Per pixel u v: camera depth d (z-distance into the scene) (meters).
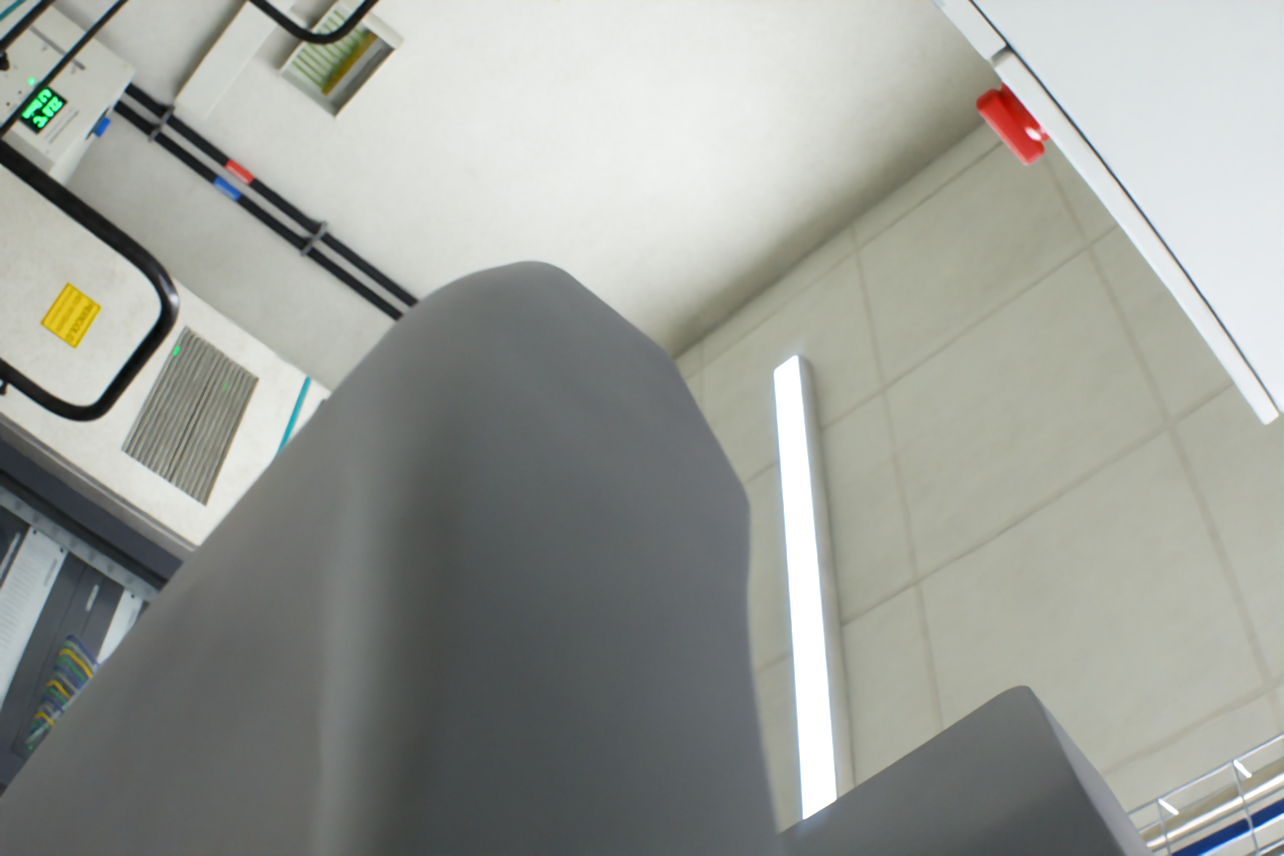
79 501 1.907
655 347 0.088
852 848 0.105
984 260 2.707
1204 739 1.580
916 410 2.586
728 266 3.420
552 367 0.060
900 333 2.802
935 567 2.254
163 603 0.059
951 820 0.095
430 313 0.058
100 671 0.067
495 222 3.332
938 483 2.392
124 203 3.276
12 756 1.542
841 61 2.973
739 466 3.004
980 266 2.706
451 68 3.005
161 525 2.133
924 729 2.033
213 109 3.072
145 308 2.378
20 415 1.977
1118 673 1.779
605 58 2.985
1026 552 2.094
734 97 3.055
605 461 0.053
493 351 0.054
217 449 2.429
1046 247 2.552
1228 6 0.690
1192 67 0.724
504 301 0.064
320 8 2.877
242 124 3.108
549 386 0.056
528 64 2.998
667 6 2.883
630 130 3.129
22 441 1.991
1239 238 0.814
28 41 2.548
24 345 2.063
